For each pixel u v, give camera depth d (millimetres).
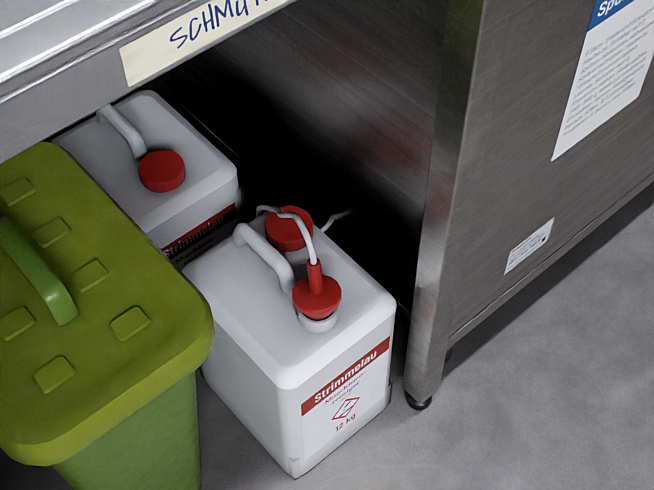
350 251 1311
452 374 1367
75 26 463
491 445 1296
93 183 1001
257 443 1302
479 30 750
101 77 484
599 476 1266
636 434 1304
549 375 1364
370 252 1261
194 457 1132
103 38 469
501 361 1379
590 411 1327
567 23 873
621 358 1380
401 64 950
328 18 1012
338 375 1120
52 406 840
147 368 859
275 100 1233
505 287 1257
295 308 1106
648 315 1427
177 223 1230
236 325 1094
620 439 1299
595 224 1365
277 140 1299
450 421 1320
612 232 1528
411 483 1263
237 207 1306
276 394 1081
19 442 814
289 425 1135
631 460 1280
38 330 890
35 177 1012
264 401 1144
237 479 1269
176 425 1020
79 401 840
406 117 999
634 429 1309
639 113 1184
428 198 963
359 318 1097
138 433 964
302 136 1228
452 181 908
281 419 1130
